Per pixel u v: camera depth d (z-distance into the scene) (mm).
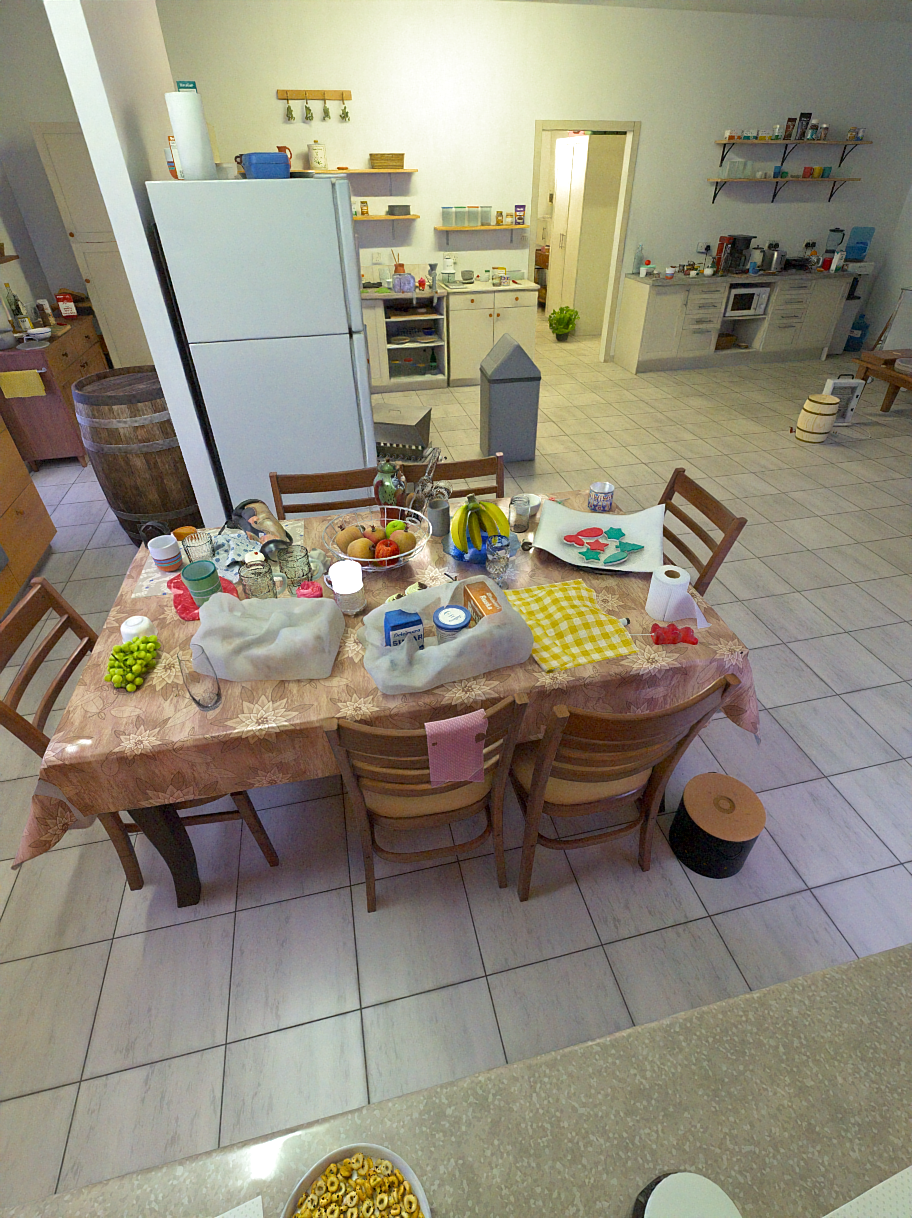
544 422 5097
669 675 1492
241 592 1726
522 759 1630
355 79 4758
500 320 5607
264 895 1781
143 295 2102
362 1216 550
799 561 3271
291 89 4704
